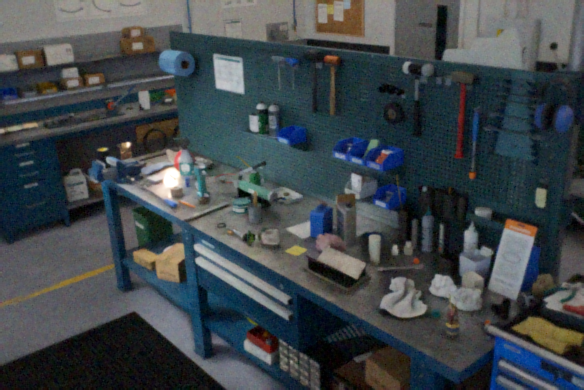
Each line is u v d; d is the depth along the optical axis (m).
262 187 3.667
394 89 2.768
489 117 2.465
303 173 3.500
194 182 3.799
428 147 2.775
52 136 5.159
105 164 4.087
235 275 3.014
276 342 3.051
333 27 7.019
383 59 2.815
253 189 3.371
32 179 5.129
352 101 3.075
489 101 2.445
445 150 2.678
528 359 1.969
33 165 5.105
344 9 6.814
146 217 4.582
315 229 2.950
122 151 4.164
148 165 4.162
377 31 6.547
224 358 3.552
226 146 4.065
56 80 5.613
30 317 4.056
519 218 2.476
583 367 1.849
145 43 5.902
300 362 2.877
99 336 3.799
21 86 5.410
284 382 2.955
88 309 4.124
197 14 6.397
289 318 2.692
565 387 1.891
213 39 3.850
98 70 5.844
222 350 3.627
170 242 4.460
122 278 4.278
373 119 2.968
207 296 3.713
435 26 5.962
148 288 4.362
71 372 3.469
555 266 2.545
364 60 2.907
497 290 2.421
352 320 2.333
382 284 2.523
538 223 2.416
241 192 3.475
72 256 4.898
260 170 3.829
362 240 2.924
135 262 4.179
